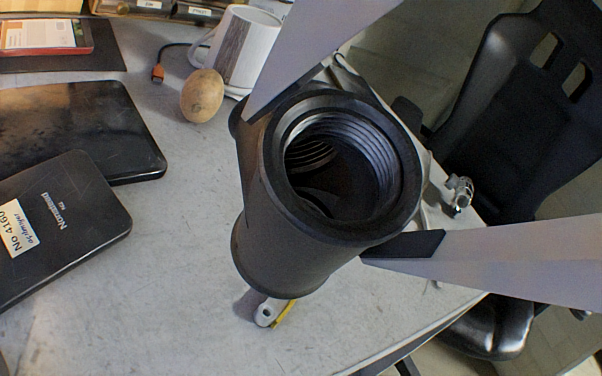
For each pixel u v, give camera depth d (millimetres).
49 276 191
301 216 93
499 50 901
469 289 398
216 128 378
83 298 205
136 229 258
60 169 232
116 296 218
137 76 376
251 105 108
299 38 76
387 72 1177
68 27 361
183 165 323
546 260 69
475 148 1060
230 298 259
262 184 96
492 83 955
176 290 243
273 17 409
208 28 533
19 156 230
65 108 284
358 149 121
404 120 842
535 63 1287
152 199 283
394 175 109
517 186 1053
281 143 101
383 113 110
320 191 155
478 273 89
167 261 254
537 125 978
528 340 1360
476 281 92
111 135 291
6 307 166
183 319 231
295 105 104
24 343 166
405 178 106
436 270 102
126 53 395
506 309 848
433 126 1571
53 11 380
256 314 253
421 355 1352
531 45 890
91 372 178
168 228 273
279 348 250
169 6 462
